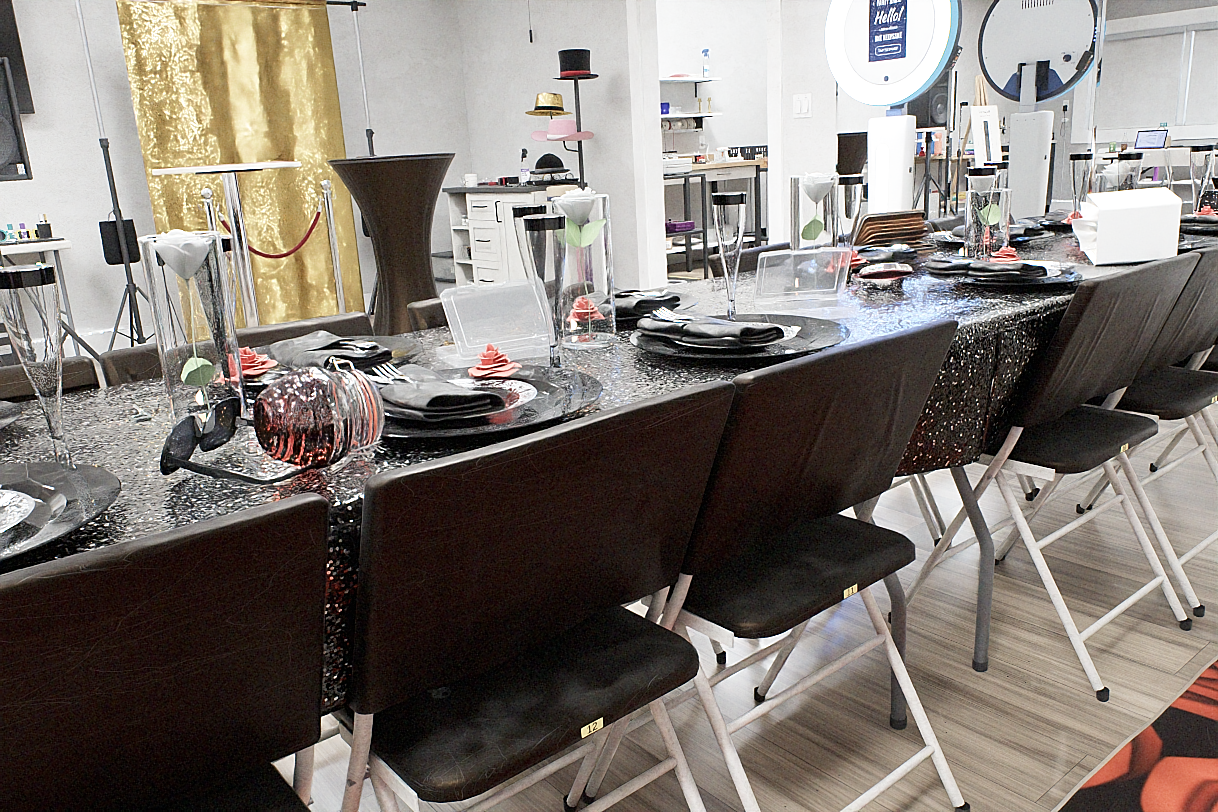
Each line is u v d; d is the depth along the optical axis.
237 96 5.684
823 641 2.031
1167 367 2.119
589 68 5.564
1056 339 1.659
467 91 7.023
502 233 6.141
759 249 2.360
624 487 1.018
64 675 0.692
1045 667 1.886
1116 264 2.040
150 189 5.444
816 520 1.533
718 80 8.647
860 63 3.736
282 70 5.823
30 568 0.657
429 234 4.615
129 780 0.796
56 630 0.667
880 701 1.805
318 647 0.856
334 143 6.076
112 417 1.237
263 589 0.774
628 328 1.638
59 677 0.690
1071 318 1.631
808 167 4.770
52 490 0.917
